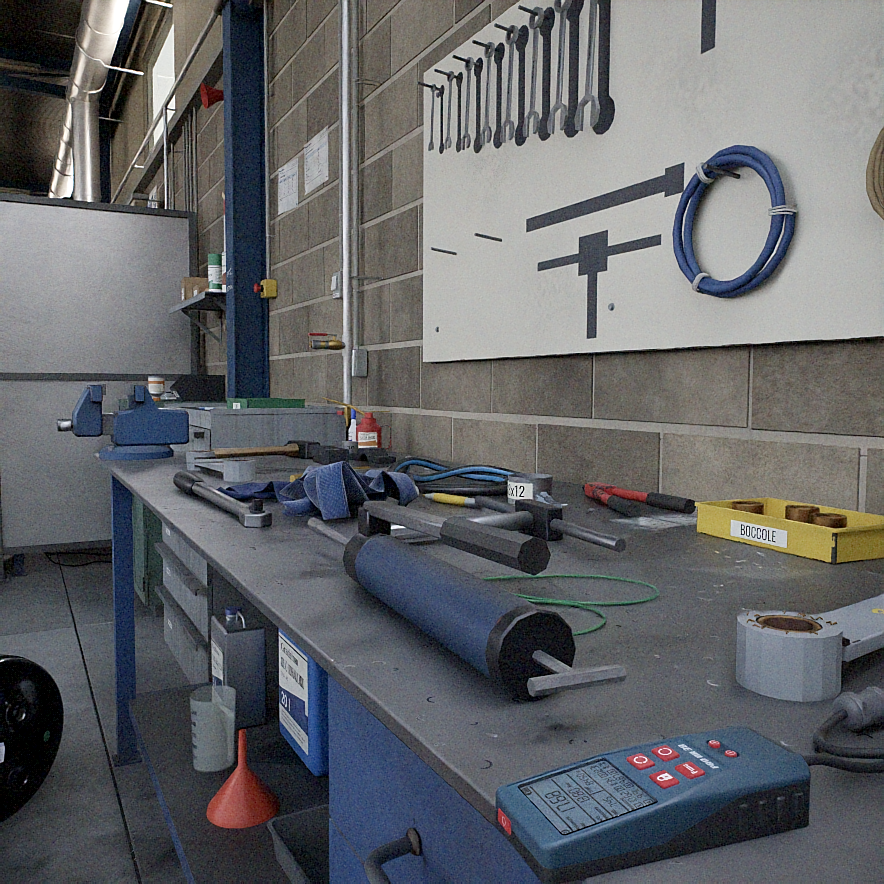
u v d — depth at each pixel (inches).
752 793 13.82
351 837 26.49
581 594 30.23
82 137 315.26
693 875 12.86
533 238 69.79
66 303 180.27
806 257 45.91
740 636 21.15
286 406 109.19
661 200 55.98
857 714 17.94
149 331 188.63
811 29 45.23
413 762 22.29
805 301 46.04
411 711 19.30
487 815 15.30
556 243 66.87
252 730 83.41
